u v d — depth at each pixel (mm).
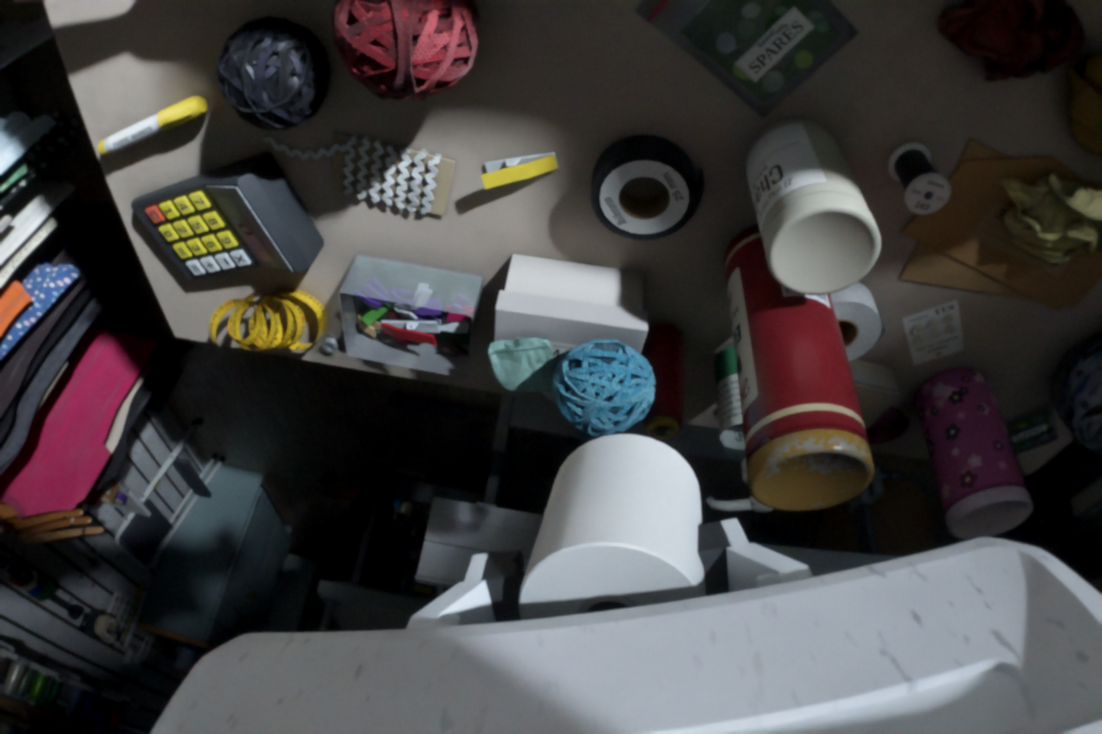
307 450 2612
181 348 1848
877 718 84
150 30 385
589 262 526
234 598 2599
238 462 2825
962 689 83
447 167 463
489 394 2111
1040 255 421
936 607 101
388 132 447
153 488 2298
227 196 466
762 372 386
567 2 356
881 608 105
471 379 675
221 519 2691
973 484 486
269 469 2827
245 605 2735
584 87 402
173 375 2192
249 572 2755
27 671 1537
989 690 80
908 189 374
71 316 1297
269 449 2663
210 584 2488
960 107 360
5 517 1228
